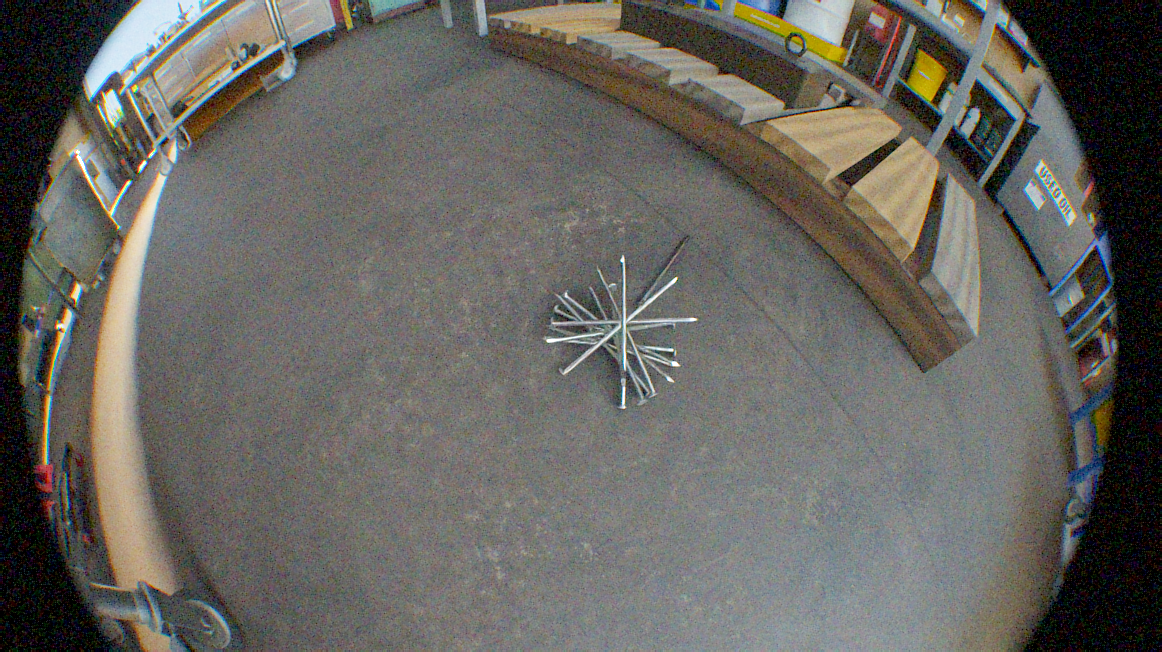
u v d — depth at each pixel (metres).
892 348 0.403
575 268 0.458
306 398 0.371
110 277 0.588
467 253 0.473
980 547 0.209
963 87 0.350
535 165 0.568
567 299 0.409
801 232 0.508
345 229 0.510
